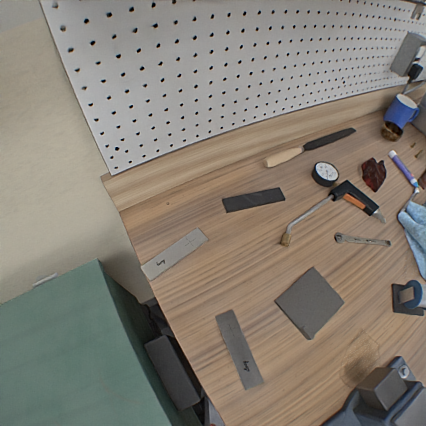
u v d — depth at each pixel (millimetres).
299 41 340
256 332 377
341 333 371
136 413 319
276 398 323
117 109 302
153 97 316
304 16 300
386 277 419
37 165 322
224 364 352
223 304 400
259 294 409
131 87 286
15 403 305
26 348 357
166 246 451
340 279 420
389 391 245
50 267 538
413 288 360
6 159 282
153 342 472
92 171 393
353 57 426
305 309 387
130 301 585
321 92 482
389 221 484
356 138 620
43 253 485
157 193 504
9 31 171
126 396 332
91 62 232
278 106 459
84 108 274
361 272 426
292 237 463
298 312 385
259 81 381
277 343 367
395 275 421
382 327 372
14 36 178
